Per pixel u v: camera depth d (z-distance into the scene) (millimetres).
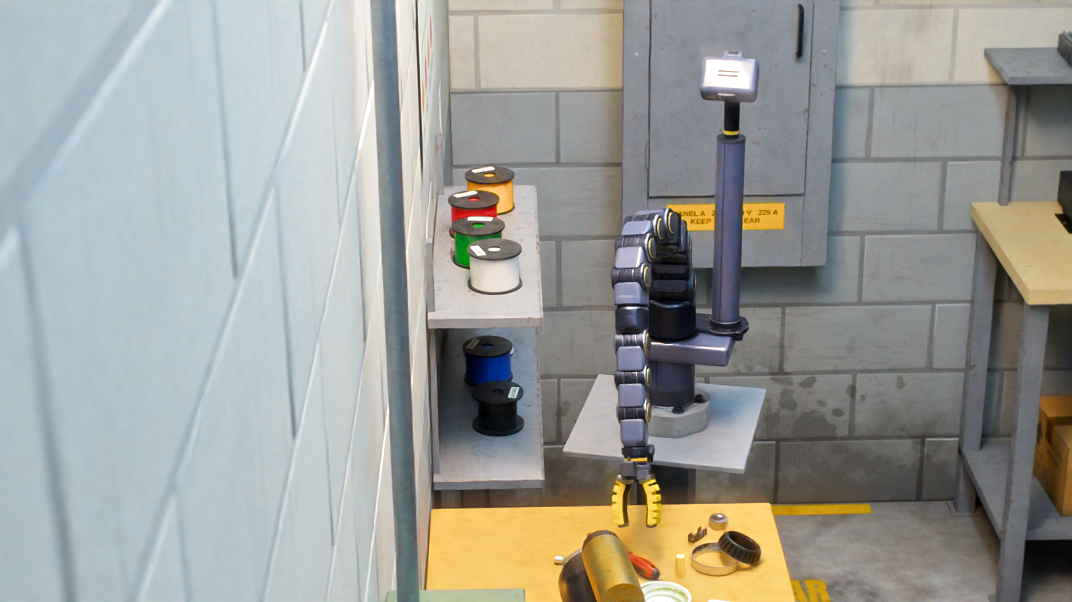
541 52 4829
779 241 4876
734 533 3172
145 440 773
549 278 5075
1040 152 4965
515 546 3213
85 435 667
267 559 1155
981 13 4816
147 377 780
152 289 795
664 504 3648
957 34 4837
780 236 4871
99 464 688
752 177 4793
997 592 4866
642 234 3171
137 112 771
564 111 4892
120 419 726
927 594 4921
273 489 1190
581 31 4810
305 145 1399
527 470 3461
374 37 1841
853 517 5291
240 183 1057
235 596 1017
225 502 990
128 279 746
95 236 689
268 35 1192
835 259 5072
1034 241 4753
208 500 935
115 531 712
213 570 946
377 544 2061
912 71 4871
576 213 5003
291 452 1298
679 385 3551
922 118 4922
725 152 3412
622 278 3141
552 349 5158
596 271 5070
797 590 4944
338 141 1681
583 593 2861
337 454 1621
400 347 1968
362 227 1921
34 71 604
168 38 845
